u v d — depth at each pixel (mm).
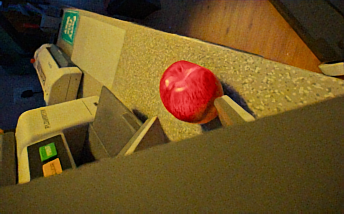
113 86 322
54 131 219
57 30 837
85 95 409
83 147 257
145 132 65
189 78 136
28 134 203
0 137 211
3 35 838
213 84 133
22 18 1317
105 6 1262
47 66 459
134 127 165
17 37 933
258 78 149
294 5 664
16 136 224
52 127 223
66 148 199
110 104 219
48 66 456
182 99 128
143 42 275
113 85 323
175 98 131
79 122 249
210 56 186
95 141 233
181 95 129
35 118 231
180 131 200
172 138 206
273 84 141
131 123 170
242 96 156
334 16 579
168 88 144
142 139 60
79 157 259
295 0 664
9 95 804
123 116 179
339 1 589
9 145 203
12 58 976
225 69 171
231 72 167
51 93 378
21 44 907
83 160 251
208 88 129
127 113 187
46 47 580
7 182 163
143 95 256
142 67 268
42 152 181
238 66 163
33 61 560
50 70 433
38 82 999
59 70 408
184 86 132
